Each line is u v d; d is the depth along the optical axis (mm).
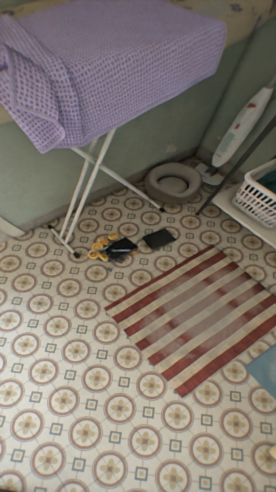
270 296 1015
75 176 962
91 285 1039
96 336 941
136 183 1314
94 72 309
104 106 368
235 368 893
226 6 394
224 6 394
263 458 772
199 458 771
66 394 849
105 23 350
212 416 823
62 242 1116
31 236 1151
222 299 1011
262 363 898
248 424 814
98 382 867
